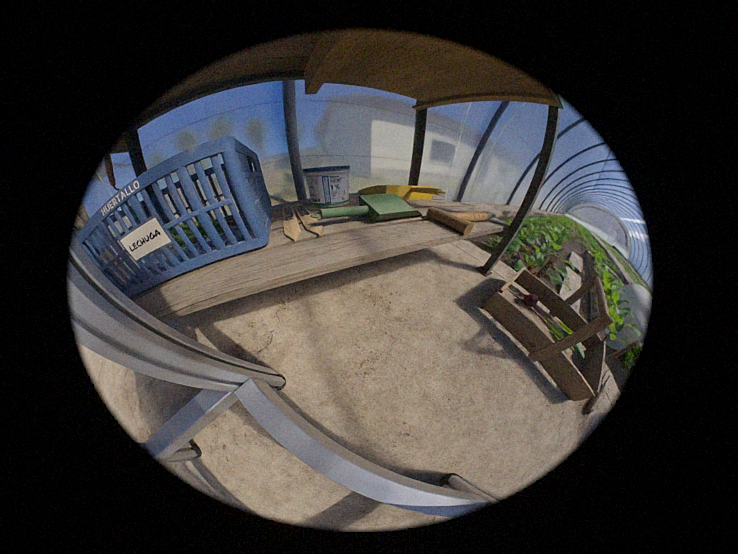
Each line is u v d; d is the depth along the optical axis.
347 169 0.347
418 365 0.275
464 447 0.128
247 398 0.126
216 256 0.199
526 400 0.164
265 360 0.281
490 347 0.285
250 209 0.179
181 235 0.147
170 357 0.061
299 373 0.265
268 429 0.101
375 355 0.297
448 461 0.112
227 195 0.149
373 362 0.286
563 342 0.157
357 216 0.337
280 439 0.094
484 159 0.976
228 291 0.161
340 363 0.285
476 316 0.357
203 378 0.093
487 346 0.288
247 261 0.209
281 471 0.100
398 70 0.111
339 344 0.318
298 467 0.114
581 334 0.119
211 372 0.098
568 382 0.125
